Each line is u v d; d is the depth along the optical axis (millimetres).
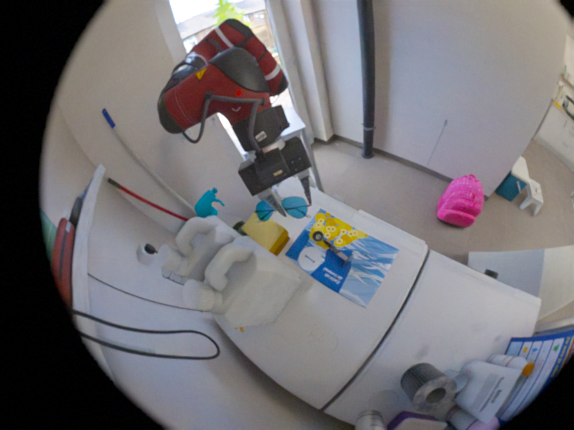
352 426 200
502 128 863
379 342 372
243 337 368
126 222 413
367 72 1151
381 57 1099
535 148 1666
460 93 936
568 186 1087
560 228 869
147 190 636
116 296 144
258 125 251
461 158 1300
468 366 209
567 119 895
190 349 247
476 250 1132
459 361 243
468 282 385
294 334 378
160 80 490
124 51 220
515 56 462
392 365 292
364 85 1254
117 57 201
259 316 307
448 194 1233
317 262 500
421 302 388
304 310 420
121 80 291
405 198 1543
